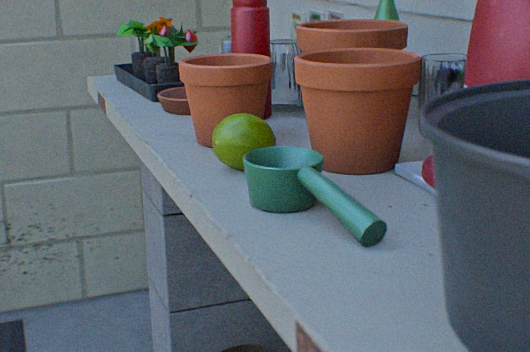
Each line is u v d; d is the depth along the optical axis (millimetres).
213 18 2303
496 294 420
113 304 2361
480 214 414
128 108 1201
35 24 2141
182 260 1429
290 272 585
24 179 2243
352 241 644
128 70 1462
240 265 633
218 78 905
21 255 2297
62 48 2182
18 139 2206
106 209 2347
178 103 1131
